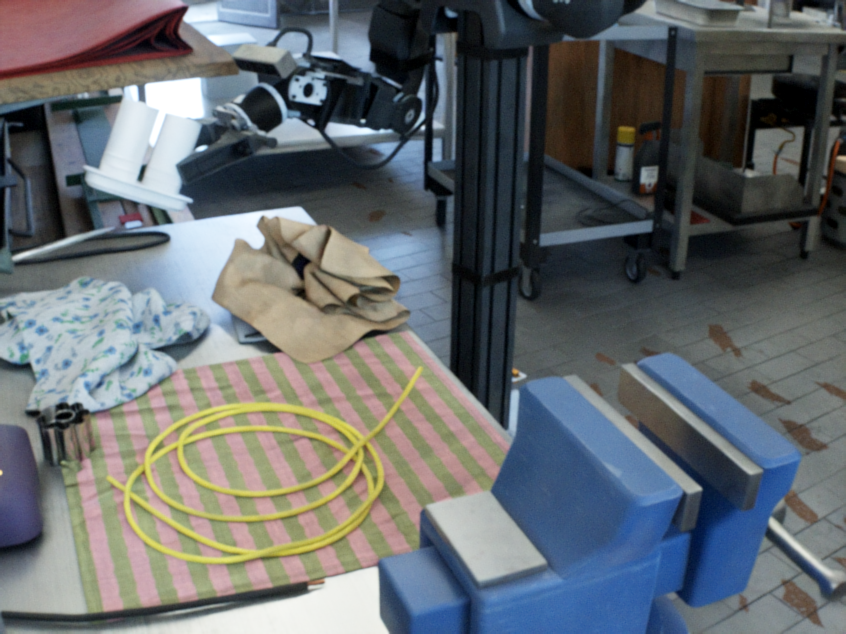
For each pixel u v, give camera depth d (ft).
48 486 2.377
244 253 3.285
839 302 10.358
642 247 10.437
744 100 13.130
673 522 1.577
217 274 3.585
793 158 15.522
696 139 10.132
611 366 9.020
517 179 4.065
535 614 1.610
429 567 1.693
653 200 11.323
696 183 11.362
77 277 3.565
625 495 1.522
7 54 4.471
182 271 3.611
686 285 10.704
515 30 3.572
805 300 10.390
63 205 6.465
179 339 3.104
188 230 3.996
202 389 2.824
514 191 4.103
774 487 1.632
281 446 2.561
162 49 4.434
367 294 3.219
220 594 2.039
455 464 2.499
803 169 12.056
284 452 2.537
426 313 10.003
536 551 1.630
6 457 2.225
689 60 9.812
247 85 15.357
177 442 2.544
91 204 6.328
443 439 2.603
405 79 4.412
